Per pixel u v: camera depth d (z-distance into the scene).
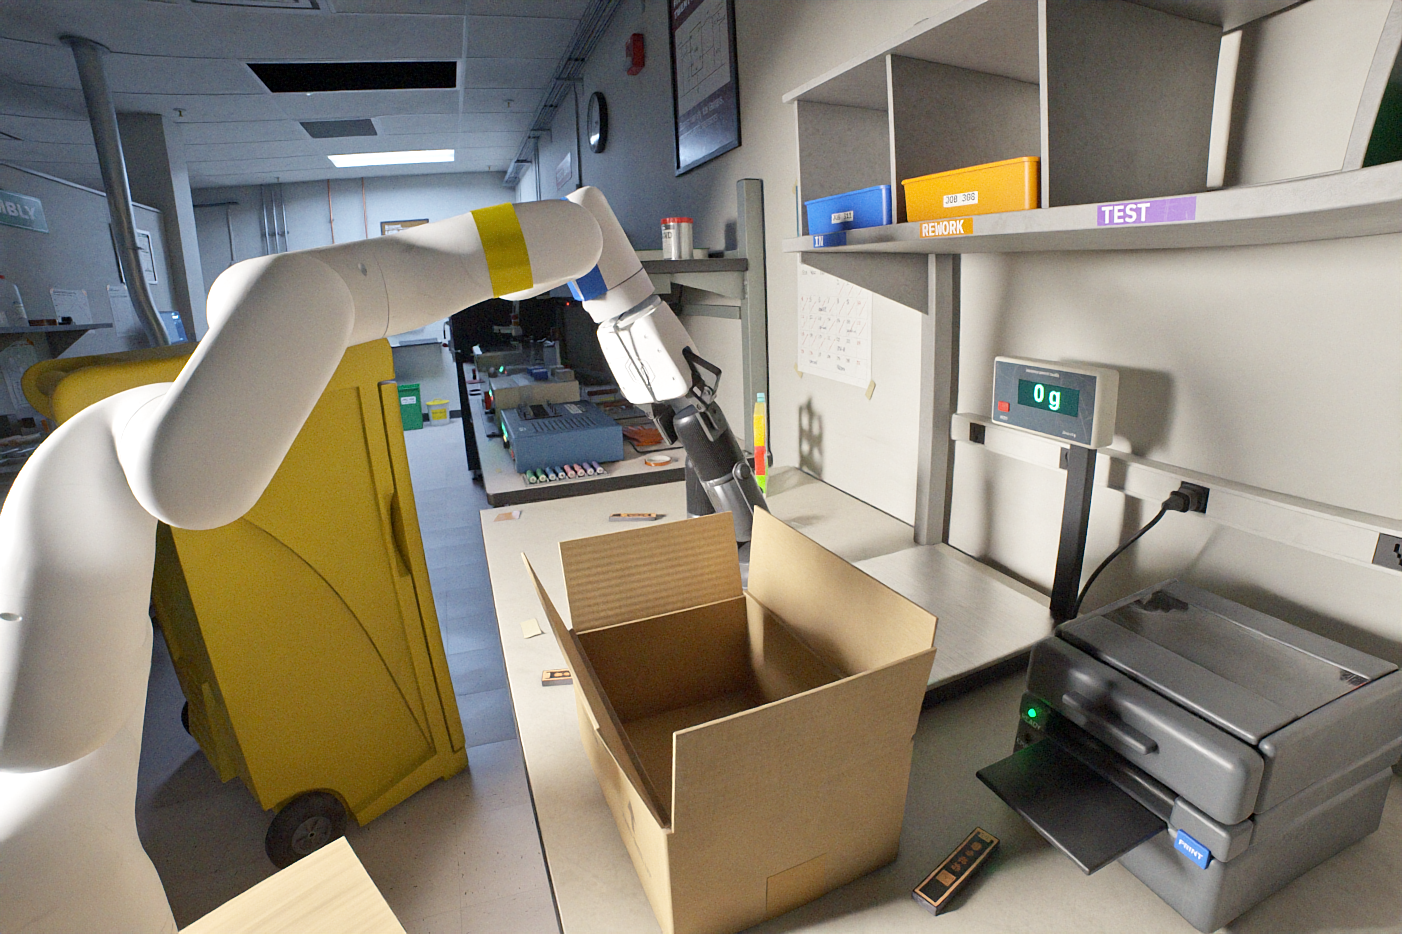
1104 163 0.527
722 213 1.879
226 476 0.364
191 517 0.355
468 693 2.198
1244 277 0.595
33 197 2.572
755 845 0.411
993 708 0.662
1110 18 0.498
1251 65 0.562
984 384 1.002
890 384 1.242
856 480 1.396
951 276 1.008
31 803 0.368
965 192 0.603
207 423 0.352
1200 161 0.577
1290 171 0.545
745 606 0.701
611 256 0.659
